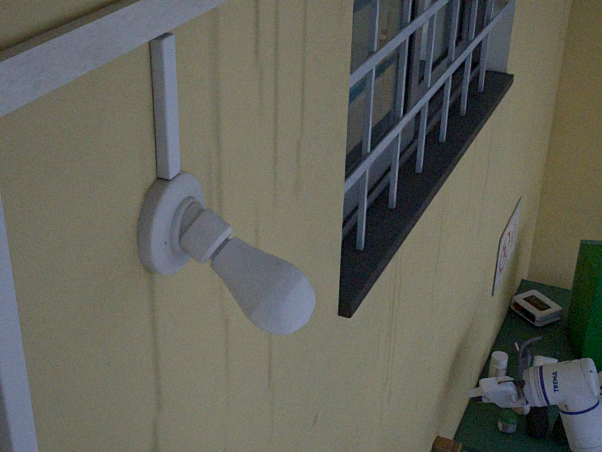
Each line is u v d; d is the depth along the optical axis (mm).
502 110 2286
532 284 3424
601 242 3034
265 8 899
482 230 2390
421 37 1708
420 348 1963
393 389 1801
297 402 1255
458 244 2117
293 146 1044
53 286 668
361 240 1455
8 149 590
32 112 604
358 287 1369
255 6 878
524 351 2343
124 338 779
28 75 572
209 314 929
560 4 2860
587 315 2915
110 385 774
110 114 689
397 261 1612
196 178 807
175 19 721
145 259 772
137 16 671
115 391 784
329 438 1444
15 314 608
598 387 2274
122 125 707
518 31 2260
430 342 2053
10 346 610
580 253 3043
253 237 992
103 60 643
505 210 2698
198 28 785
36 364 669
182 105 787
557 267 3558
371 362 1592
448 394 2441
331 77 1111
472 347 2665
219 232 773
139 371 817
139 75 715
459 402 2656
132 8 663
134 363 805
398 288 1661
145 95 729
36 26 590
